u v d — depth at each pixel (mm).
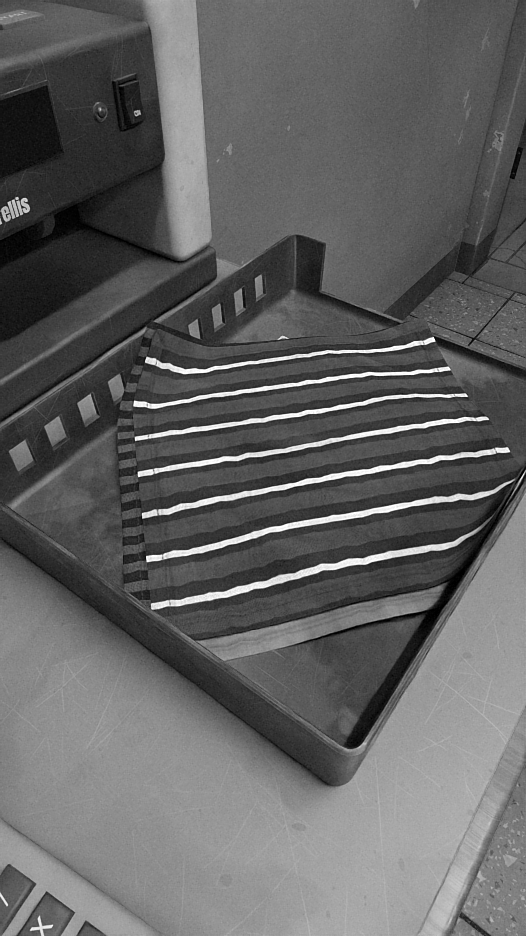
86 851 240
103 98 359
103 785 256
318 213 1180
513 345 1731
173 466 360
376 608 297
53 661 292
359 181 1254
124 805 251
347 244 1330
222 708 277
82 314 437
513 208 2299
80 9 380
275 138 979
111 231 502
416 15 1155
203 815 248
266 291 471
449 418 384
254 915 226
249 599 305
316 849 240
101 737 269
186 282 489
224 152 900
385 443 369
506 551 334
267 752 264
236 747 266
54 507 350
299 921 225
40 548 294
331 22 966
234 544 325
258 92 903
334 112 1078
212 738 268
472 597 315
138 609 256
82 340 427
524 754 268
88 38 339
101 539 335
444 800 251
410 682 277
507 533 342
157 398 401
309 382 411
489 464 360
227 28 804
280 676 283
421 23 1181
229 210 966
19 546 321
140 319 465
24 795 253
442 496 341
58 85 333
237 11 805
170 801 251
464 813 248
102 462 374
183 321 408
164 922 225
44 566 315
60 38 335
